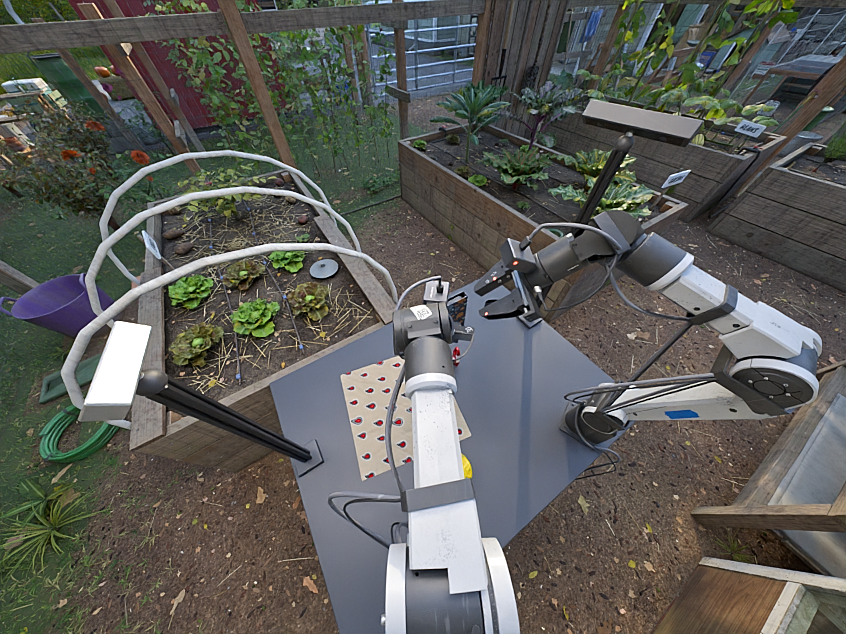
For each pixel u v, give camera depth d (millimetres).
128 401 216
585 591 993
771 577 816
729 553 1026
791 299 1855
